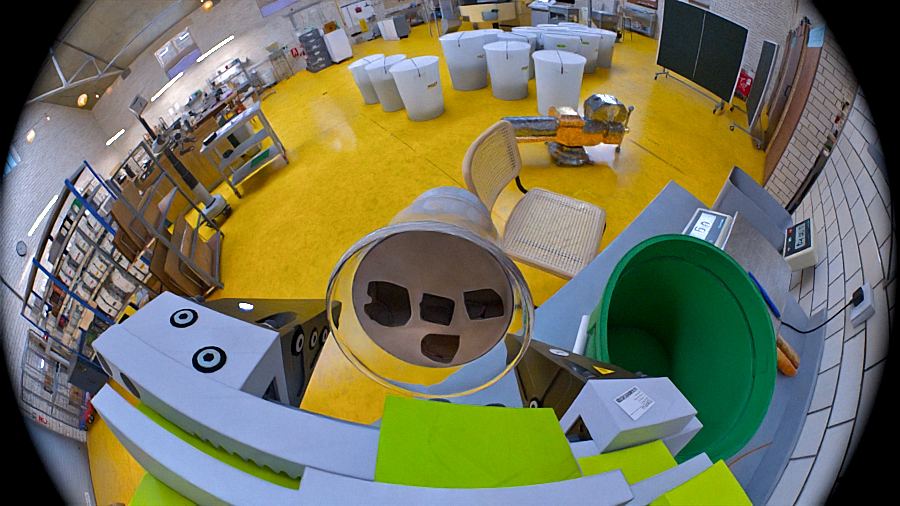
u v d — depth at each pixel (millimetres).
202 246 2001
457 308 111
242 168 2929
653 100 2593
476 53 2710
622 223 1635
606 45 2962
